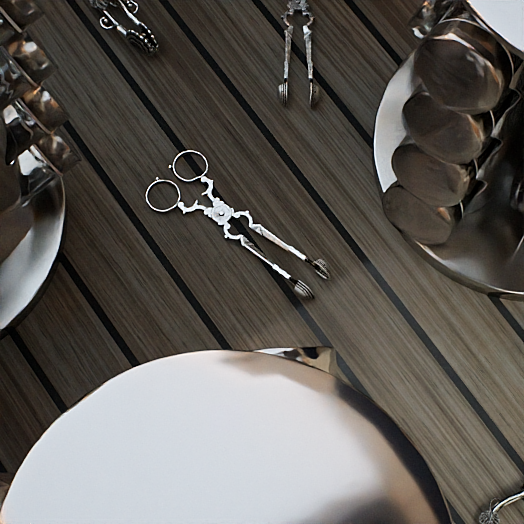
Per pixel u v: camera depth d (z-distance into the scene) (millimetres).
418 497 537
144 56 903
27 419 818
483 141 687
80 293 846
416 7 918
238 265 853
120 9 916
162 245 857
